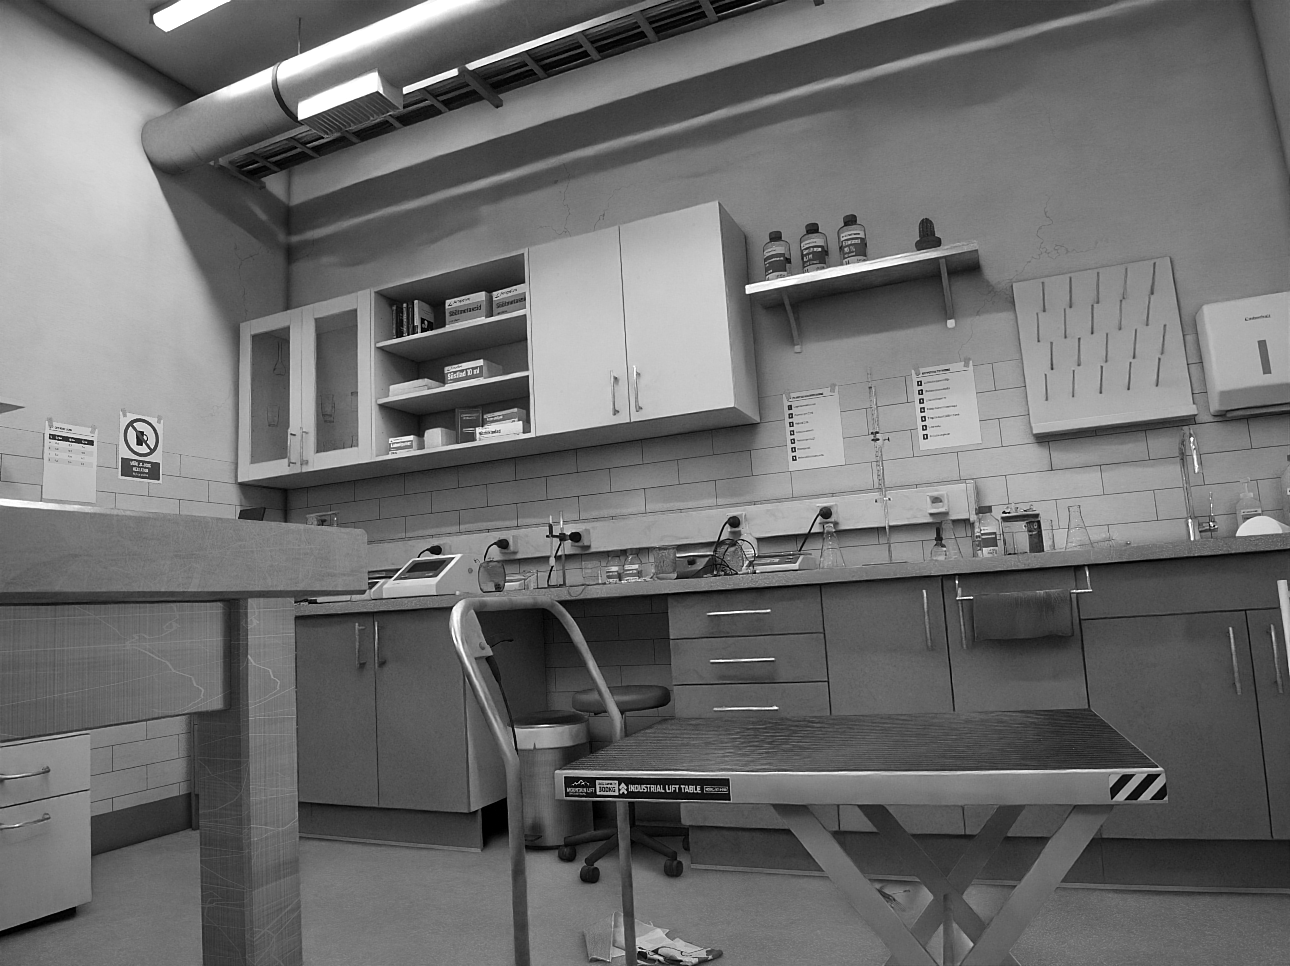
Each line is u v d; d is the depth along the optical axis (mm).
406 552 3769
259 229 4173
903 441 3021
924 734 1176
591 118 3684
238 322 3996
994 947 933
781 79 3348
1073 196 2872
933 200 3062
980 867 1276
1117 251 2799
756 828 2570
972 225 2999
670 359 3048
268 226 4231
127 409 3412
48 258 3154
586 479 3510
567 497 3537
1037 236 2907
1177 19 2787
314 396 3718
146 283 3550
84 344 3263
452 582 3222
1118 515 2722
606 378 3143
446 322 3596
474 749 2980
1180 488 2657
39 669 363
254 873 444
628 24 3200
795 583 2496
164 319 3617
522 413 3393
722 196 3398
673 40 3562
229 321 3947
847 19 3262
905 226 3094
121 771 3211
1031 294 2882
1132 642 2166
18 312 3030
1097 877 2194
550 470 3582
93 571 352
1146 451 2707
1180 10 2785
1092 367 2782
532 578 2936
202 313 3807
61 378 3163
